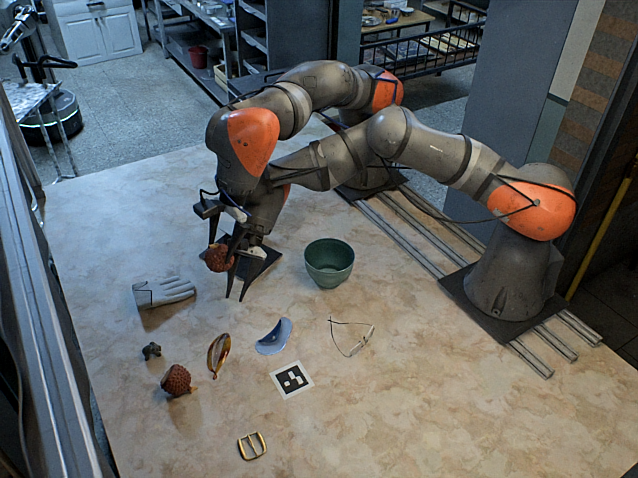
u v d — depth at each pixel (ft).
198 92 15.640
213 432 3.983
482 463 3.830
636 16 5.478
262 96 4.000
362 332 4.783
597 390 4.337
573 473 3.779
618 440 3.986
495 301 4.764
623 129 6.200
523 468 3.804
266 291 5.166
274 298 5.095
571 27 6.163
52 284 4.457
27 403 1.805
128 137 13.431
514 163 7.909
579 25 6.067
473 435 4.004
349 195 6.283
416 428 4.042
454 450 3.906
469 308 4.883
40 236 5.328
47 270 4.841
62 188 6.486
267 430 4.006
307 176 4.351
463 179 4.153
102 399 4.184
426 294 5.177
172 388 4.097
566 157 6.822
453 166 4.110
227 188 3.794
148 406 4.144
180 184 6.603
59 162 12.431
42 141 12.947
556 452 3.904
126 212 6.126
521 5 6.895
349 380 4.375
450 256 5.561
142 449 3.863
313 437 3.968
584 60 6.158
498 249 4.593
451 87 16.297
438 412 4.155
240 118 3.544
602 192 7.560
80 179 6.650
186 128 13.864
